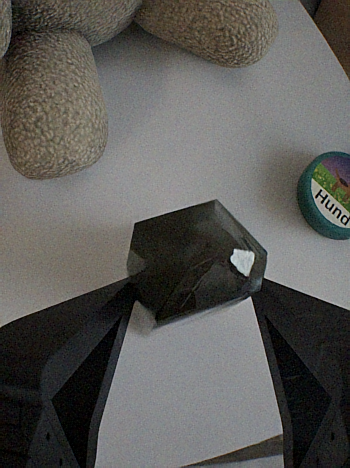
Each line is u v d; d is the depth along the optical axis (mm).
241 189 211
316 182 197
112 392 188
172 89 225
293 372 106
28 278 201
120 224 207
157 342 193
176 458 179
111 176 213
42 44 169
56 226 207
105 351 118
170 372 190
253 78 227
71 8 163
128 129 219
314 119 221
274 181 212
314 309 98
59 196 210
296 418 94
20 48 170
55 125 163
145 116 221
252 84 226
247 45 187
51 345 80
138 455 180
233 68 229
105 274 201
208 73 228
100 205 209
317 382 102
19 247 204
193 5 182
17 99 164
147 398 187
